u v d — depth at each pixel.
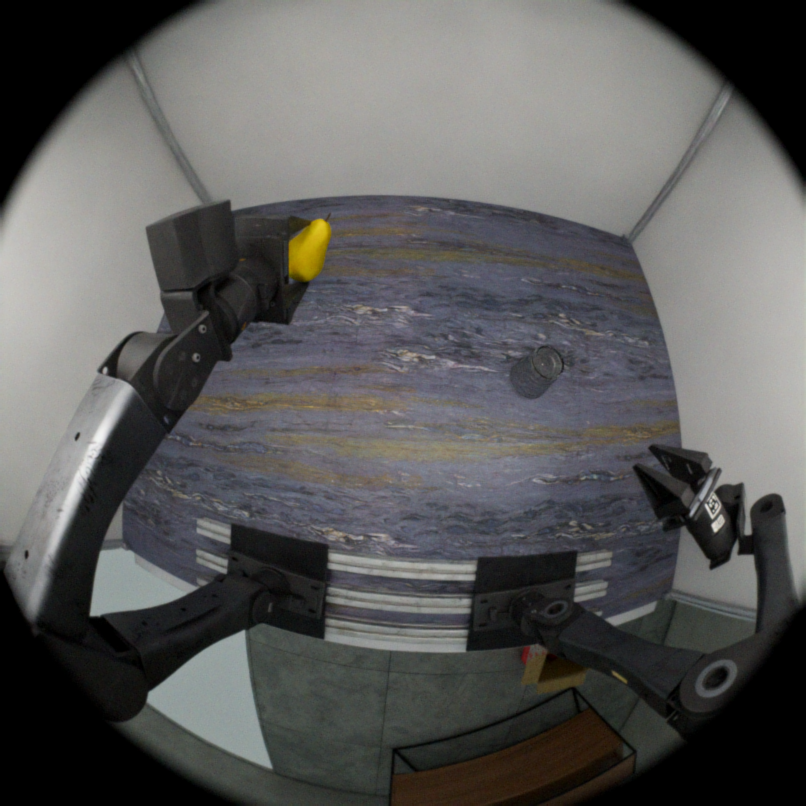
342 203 0.681
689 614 0.848
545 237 0.648
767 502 0.138
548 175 0.549
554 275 0.610
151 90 0.194
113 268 0.380
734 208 0.236
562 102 0.340
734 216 0.245
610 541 0.438
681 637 0.798
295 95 0.372
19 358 0.157
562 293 0.595
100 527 0.086
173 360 0.147
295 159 0.556
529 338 0.559
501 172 0.574
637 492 0.464
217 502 0.463
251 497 0.469
